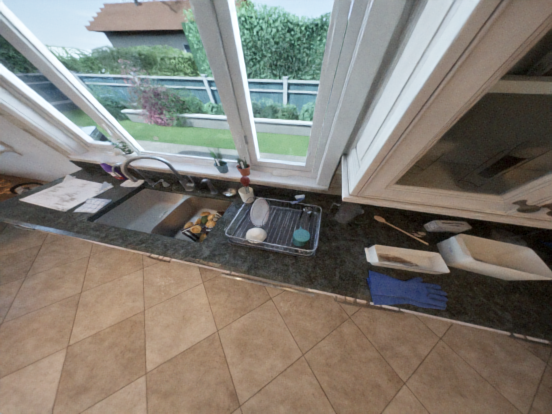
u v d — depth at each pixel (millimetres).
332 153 696
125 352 1046
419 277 658
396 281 645
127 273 1434
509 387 950
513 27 176
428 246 791
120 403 890
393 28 364
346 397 915
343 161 652
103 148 1151
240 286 1361
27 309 1220
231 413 870
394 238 825
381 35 377
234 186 1089
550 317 573
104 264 1495
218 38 492
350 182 522
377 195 464
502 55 193
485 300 612
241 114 706
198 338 1103
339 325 1167
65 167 1413
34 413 862
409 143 312
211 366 1002
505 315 576
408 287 627
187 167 1033
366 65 427
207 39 499
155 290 1330
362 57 416
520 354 1059
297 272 686
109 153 1090
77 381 949
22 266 1472
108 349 1056
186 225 1071
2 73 775
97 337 1101
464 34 184
